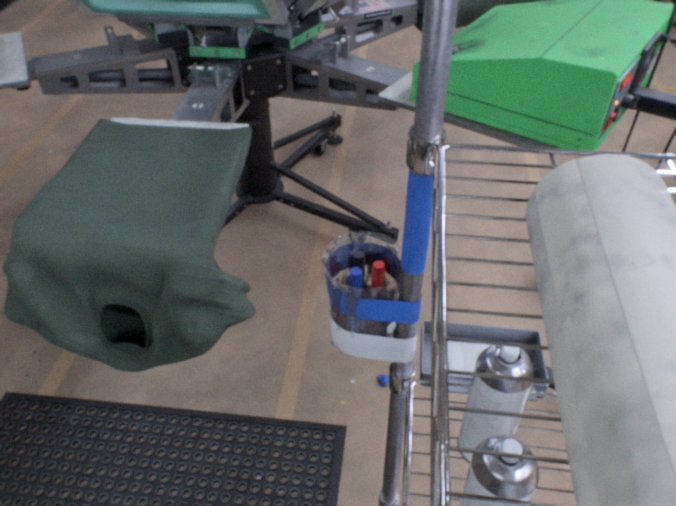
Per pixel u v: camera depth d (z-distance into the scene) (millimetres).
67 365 2206
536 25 1643
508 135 1647
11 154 3254
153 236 1323
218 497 1823
